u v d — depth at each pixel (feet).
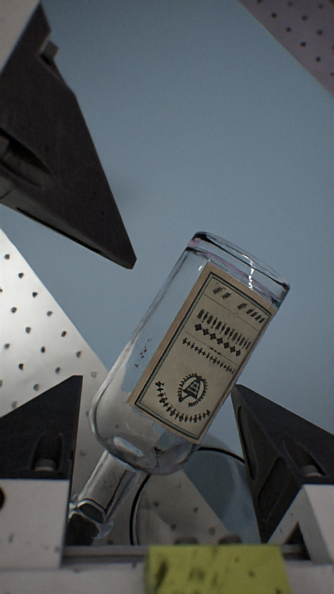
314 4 1.562
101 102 1.472
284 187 1.405
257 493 0.468
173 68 1.499
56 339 1.310
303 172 1.416
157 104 1.470
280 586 0.266
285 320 1.313
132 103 1.471
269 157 1.427
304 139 1.441
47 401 0.471
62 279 1.342
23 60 0.323
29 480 0.335
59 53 1.513
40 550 0.294
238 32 1.530
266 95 1.476
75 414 0.451
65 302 1.326
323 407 1.259
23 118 0.333
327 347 1.295
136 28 1.534
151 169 1.419
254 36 1.526
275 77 1.491
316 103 1.469
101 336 1.304
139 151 1.433
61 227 0.409
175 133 1.447
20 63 0.321
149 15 1.546
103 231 0.421
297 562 0.347
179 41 1.522
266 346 1.296
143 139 1.442
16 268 1.357
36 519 0.311
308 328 1.307
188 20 1.541
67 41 1.524
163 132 1.448
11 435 0.399
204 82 1.487
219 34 1.528
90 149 0.387
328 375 1.278
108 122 1.456
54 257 1.357
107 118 1.459
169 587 0.256
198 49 1.515
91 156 0.389
